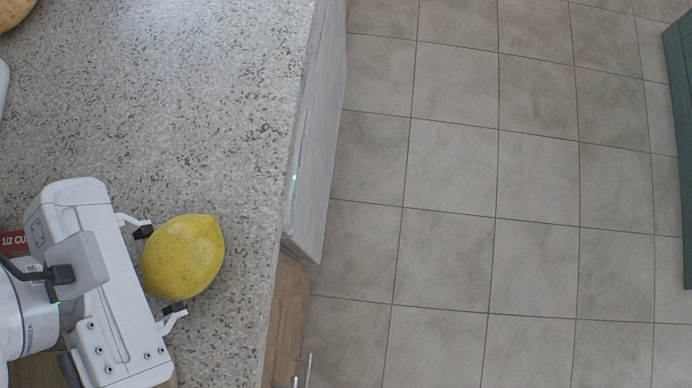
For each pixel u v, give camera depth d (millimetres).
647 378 1239
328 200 1272
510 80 1508
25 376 407
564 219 1380
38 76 516
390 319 1309
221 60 516
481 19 1574
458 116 1473
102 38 529
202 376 424
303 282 1050
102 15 538
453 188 1410
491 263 1348
